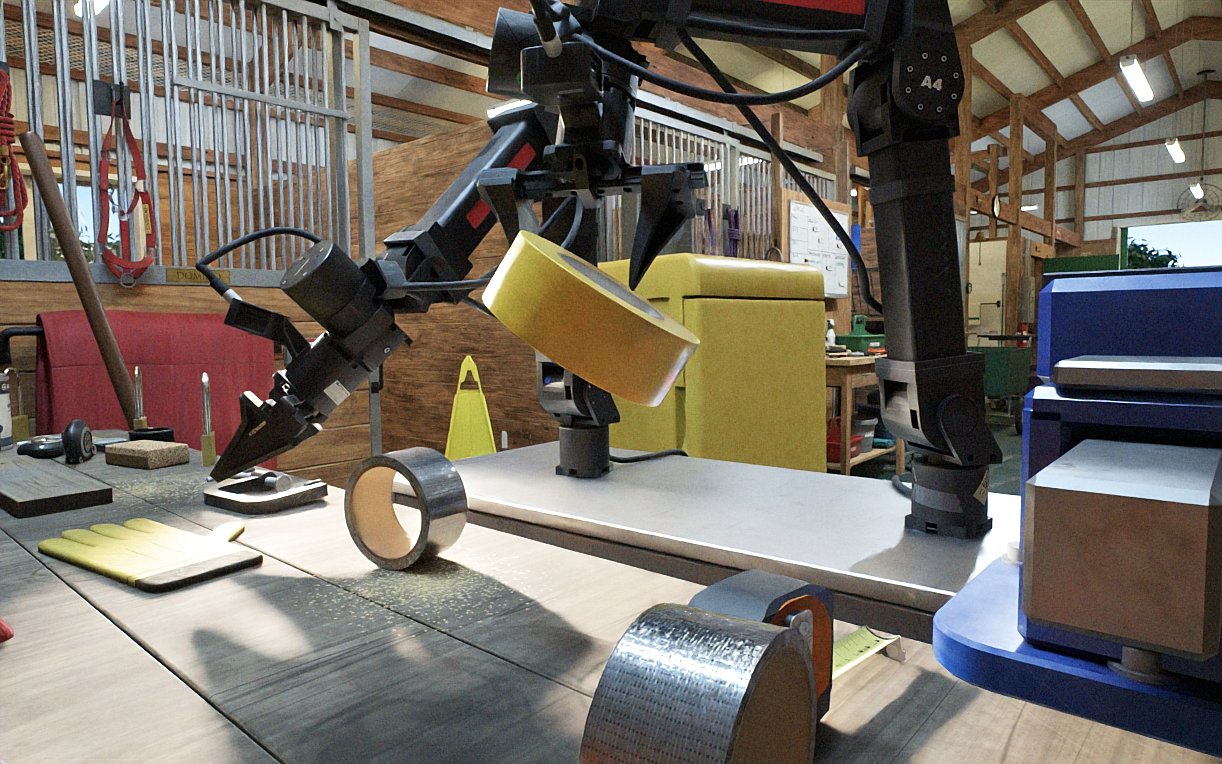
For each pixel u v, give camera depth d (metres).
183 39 5.812
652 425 2.414
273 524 0.762
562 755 0.347
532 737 0.363
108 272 2.241
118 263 2.186
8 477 0.925
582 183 0.537
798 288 2.669
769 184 5.317
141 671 0.437
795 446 2.673
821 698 0.360
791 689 0.284
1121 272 0.332
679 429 2.342
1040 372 0.333
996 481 5.009
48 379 2.099
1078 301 0.318
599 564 0.623
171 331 2.220
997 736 0.355
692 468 0.938
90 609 0.535
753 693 0.234
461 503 0.625
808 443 2.740
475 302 0.755
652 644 0.253
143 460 1.065
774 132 4.714
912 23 0.574
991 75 10.292
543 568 0.615
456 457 3.250
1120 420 0.261
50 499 0.816
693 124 4.574
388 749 0.354
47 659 0.454
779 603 0.335
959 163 8.733
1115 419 0.262
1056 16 9.125
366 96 2.856
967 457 0.612
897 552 0.586
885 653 0.441
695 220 4.534
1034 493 0.210
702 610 0.276
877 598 0.530
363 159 2.857
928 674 0.419
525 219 0.558
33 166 1.333
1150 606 0.193
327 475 2.799
